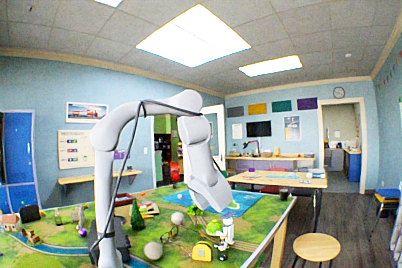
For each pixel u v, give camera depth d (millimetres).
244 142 4732
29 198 1364
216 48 2728
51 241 552
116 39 1937
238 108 5114
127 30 1786
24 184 1334
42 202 1769
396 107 1708
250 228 803
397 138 1764
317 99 3709
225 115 5438
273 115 4495
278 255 1143
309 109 3860
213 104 4964
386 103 2133
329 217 2358
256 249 612
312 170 2595
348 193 3242
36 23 1100
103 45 2010
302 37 1949
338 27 1520
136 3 1340
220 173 522
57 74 1953
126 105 388
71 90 2159
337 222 2125
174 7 1490
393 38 1208
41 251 456
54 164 1971
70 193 2132
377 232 1485
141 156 3180
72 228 715
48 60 1803
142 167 3188
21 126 1330
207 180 479
